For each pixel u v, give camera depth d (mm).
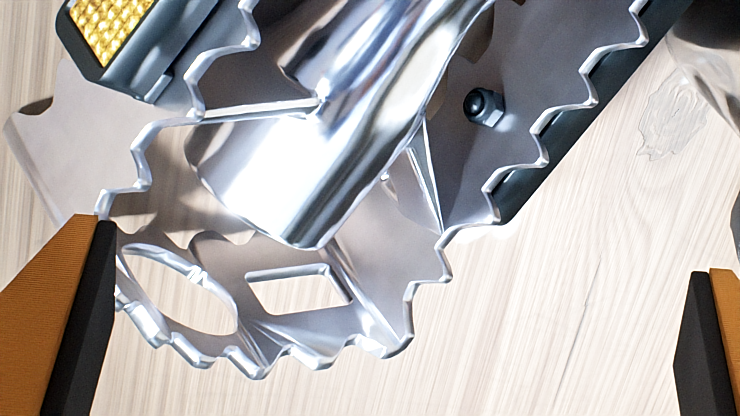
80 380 181
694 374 197
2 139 267
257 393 335
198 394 326
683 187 365
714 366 189
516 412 384
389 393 356
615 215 359
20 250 282
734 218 370
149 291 303
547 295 364
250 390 333
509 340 366
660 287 383
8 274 284
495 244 344
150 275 301
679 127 351
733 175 371
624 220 361
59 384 174
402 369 354
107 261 193
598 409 401
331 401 348
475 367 366
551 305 367
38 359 174
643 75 336
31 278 186
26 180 274
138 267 298
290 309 325
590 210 353
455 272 343
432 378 361
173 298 307
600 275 369
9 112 264
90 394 190
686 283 388
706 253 384
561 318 371
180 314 310
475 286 349
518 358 372
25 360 174
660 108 345
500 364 370
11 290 184
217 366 324
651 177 357
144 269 299
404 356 351
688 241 378
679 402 204
